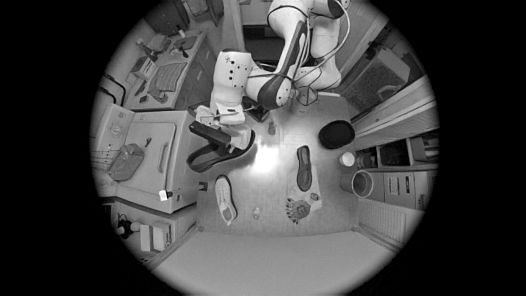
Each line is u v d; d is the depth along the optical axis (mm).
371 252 388
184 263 341
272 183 723
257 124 823
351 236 563
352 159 706
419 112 399
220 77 250
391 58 1005
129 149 519
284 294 254
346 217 658
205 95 1284
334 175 733
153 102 759
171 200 580
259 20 1165
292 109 809
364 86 1370
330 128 730
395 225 636
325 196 699
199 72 1102
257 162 756
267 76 277
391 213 705
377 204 856
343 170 741
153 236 475
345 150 777
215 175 732
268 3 1329
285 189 713
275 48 1789
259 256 453
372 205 915
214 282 283
